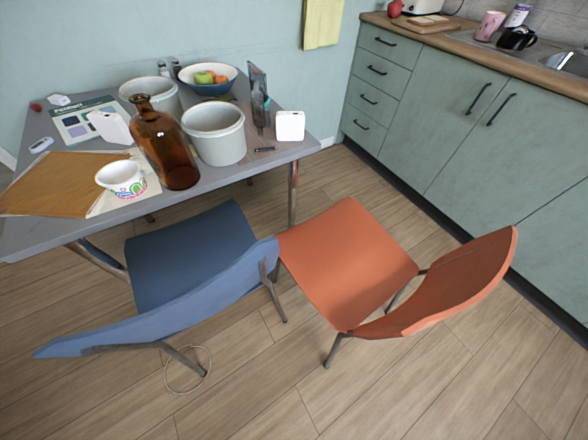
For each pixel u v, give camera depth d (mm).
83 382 885
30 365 910
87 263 1188
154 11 831
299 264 757
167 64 962
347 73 1520
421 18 1123
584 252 881
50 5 700
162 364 935
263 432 824
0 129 828
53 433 794
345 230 862
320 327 1054
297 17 1109
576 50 989
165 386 891
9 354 928
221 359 956
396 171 1523
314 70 1367
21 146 645
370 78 1402
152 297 672
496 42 983
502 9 1180
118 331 319
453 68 1007
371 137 1592
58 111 757
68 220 499
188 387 893
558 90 759
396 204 1566
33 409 830
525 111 863
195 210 1443
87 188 553
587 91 715
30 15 693
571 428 874
